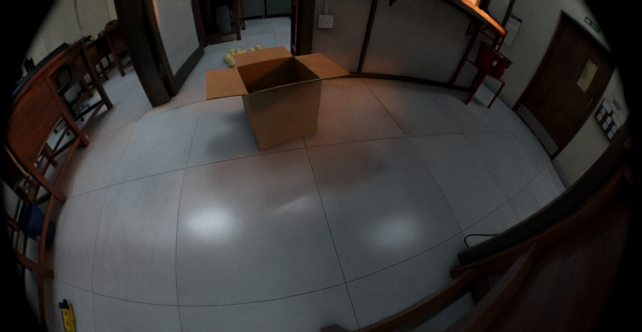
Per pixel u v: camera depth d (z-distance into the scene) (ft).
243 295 1.592
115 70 6.019
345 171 2.626
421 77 4.867
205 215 2.041
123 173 2.186
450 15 3.031
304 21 2.971
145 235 1.727
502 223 2.298
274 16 10.704
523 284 0.570
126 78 4.739
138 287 1.324
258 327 1.419
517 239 1.112
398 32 3.532
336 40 3.550
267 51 2.681
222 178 2.372
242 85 2.025
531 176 3.240
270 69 2.686
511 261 1.007
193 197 2.155
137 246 1.614
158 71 2.779
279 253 1.905
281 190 2.359
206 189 2.248
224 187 2.297
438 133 3.464
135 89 3.967
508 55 5.073
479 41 3.682
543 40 2.572
